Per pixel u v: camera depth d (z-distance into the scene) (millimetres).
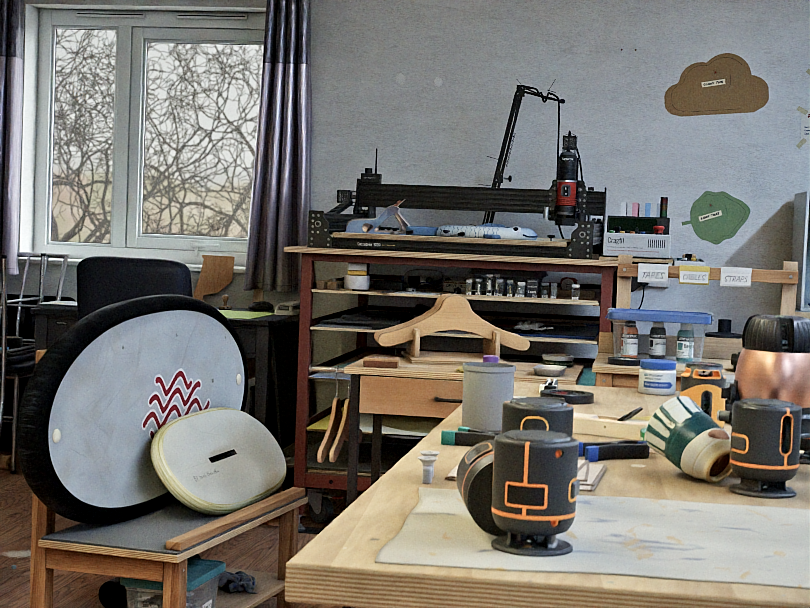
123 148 7079
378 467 4404
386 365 4040
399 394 4009
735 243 6486
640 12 6507
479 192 6260
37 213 7165
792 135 6425
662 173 6524
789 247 6450
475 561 1360
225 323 4493
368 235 5433
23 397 3536
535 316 6433
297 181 6733
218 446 4219
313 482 5488
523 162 6621
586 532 1510
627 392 2790
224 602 4102
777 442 1740
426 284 5958
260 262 6786
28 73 7032
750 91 6444
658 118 6515
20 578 4662
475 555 1387
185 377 4251
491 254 5364
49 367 3573
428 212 6702
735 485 1796
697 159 6496
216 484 4063
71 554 3738
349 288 5456
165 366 4130
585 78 6559
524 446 1386
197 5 6832
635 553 1422
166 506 4166
